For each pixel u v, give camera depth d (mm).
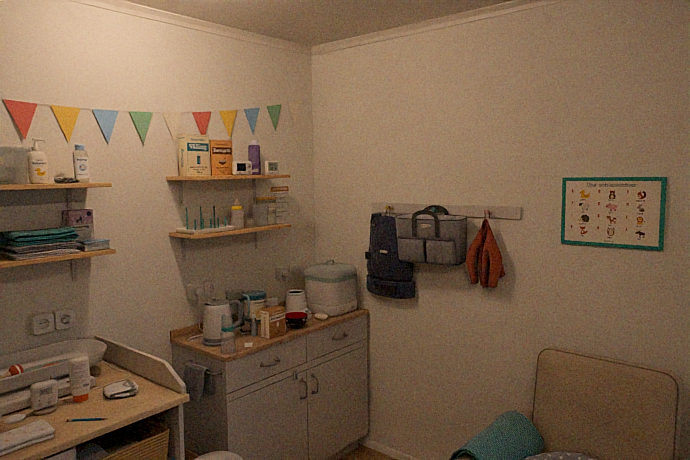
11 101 2154
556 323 2545
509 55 2578
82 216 2307
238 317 2739
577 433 2282
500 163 2652
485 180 2711
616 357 2389
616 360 2269
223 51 2900
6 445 1616
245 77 3021
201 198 2845
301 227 3422
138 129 2549
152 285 2660
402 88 2983
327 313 3099
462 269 2839
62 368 2066
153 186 2634
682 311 2213
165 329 2729
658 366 2288
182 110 2732
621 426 2178
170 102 2679
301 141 3379
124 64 2494
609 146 2331
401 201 3053
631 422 2155
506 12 2558
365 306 3294
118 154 2494
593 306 2431
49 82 2260
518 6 2515
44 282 2288
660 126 2205
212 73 2855
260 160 3135
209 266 2907
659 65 2190
